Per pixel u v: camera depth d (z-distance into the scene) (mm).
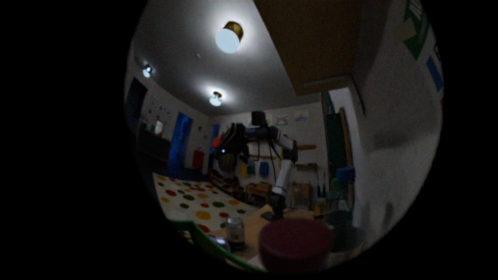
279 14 158
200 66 1574
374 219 79
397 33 65
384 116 130
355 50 205
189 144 2983
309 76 296
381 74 129
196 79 1891
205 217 752
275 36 196
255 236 204
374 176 143
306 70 275
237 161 2688
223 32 887
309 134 2364
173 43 1038
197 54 1307
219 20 961
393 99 103
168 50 1110
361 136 240
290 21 169
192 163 2826
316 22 166
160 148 1535
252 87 2148
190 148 2979
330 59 238
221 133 3438
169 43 1006
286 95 2389
